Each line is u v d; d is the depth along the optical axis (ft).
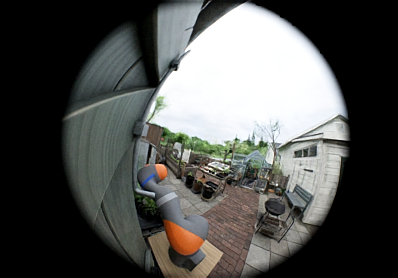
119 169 0.251
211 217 3.877
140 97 0.252
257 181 9.266
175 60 0.355
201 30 0.469
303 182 3.239
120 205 0.189
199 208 4.761
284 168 10.106
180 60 0.397
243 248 1.200
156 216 1.300
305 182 2.936
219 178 7.055
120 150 0.198
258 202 5.678
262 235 1.667
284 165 10.523
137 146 0.320
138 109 0.280
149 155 4.264
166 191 1.018
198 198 6.253
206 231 0.633
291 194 4.036
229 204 5.735
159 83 0.354
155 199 0.847
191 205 4.957
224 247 1.428
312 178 2.179
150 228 0.849
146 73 0.257
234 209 4.918
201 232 0.578
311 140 3.205
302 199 2.372
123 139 0.213
